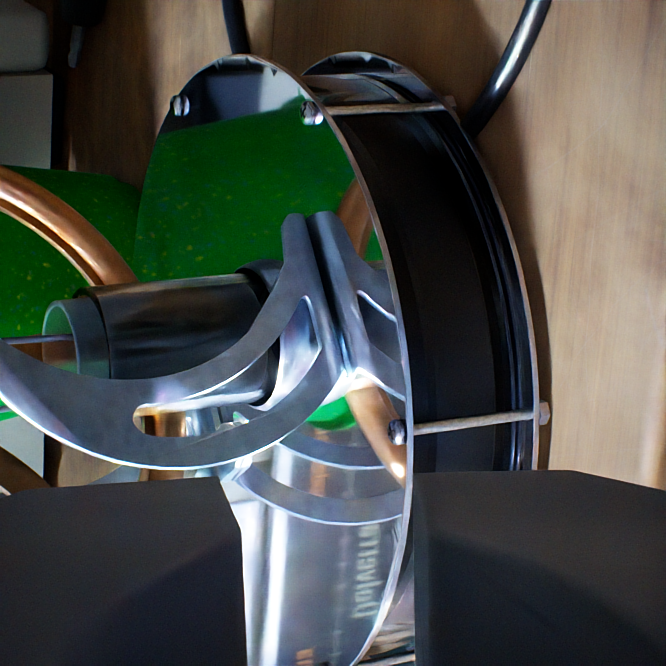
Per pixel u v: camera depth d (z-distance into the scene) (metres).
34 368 0.252
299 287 0.275
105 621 0.083
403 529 0.265
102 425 0.253
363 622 0.279
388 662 0.298
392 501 0.267
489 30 0.278
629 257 0.252
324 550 0.289
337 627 0.287
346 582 0.283
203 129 0.315
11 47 0.437
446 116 0.285
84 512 0.111
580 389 0.266
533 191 0.272
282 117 0.287
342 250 0.273
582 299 0.263
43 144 0.451
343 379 0.277
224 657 0.100
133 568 0.091
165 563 0.092
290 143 0.285
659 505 0.107
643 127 0.246
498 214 0.274
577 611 0.086
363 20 0.314
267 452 0.305
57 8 0.456
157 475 0.287
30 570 0.092
